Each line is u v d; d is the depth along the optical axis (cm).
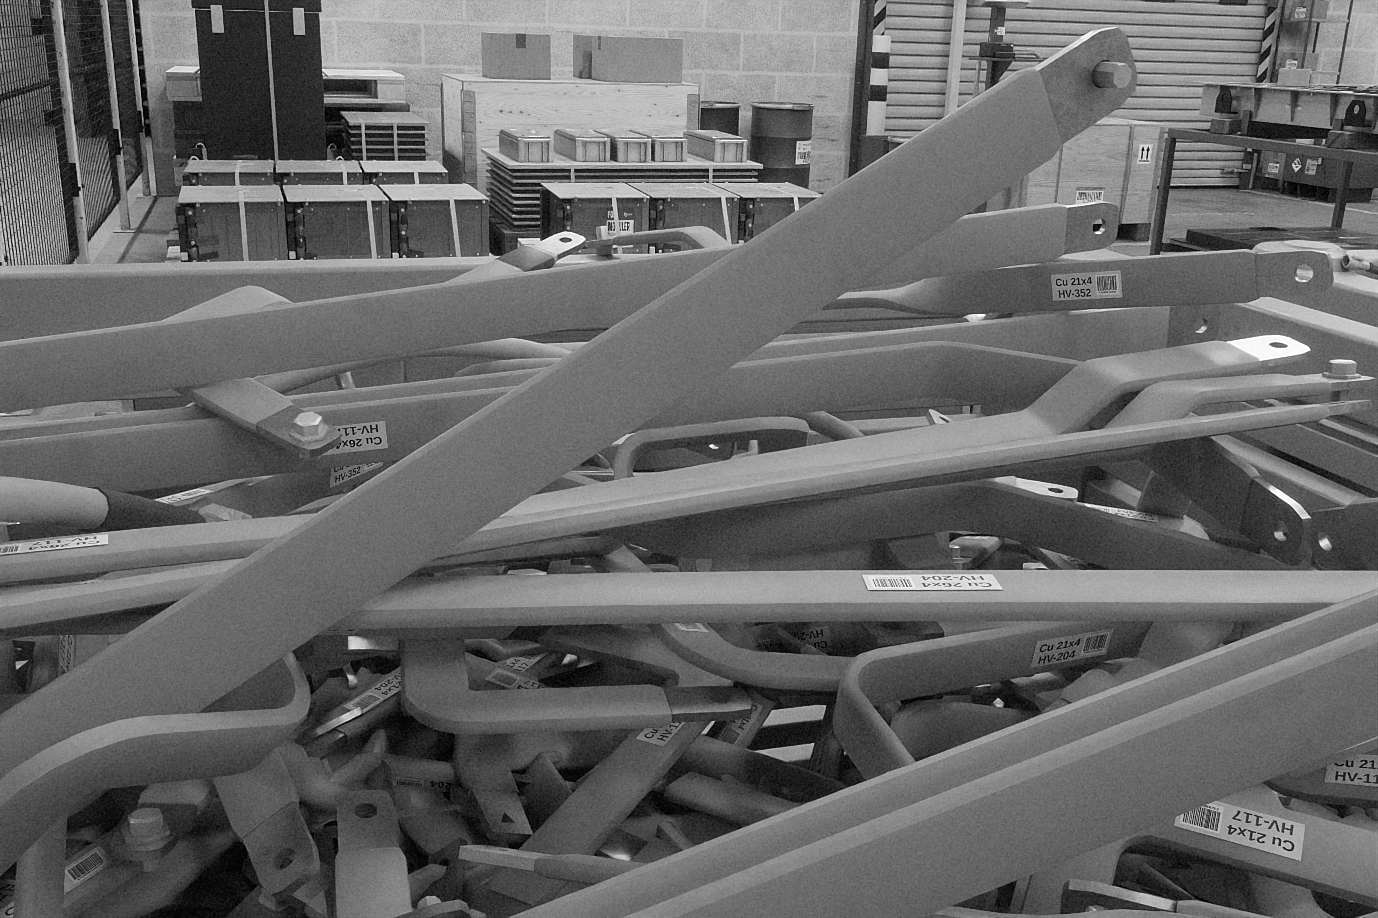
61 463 57.8
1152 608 38.5
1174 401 58.4
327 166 572.3
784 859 30.0
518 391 37.8
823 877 30.0
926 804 30.3
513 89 645.7
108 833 50.7
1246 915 39.8
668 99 669.5
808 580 40.3
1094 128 676.5
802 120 809.5
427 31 781.5
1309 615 34.6
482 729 50.0
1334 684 31.2
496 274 81.7
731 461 58.9
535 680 67.4
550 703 51.5
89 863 49.3
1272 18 933.6
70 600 35.9
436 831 56.5
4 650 57.6
